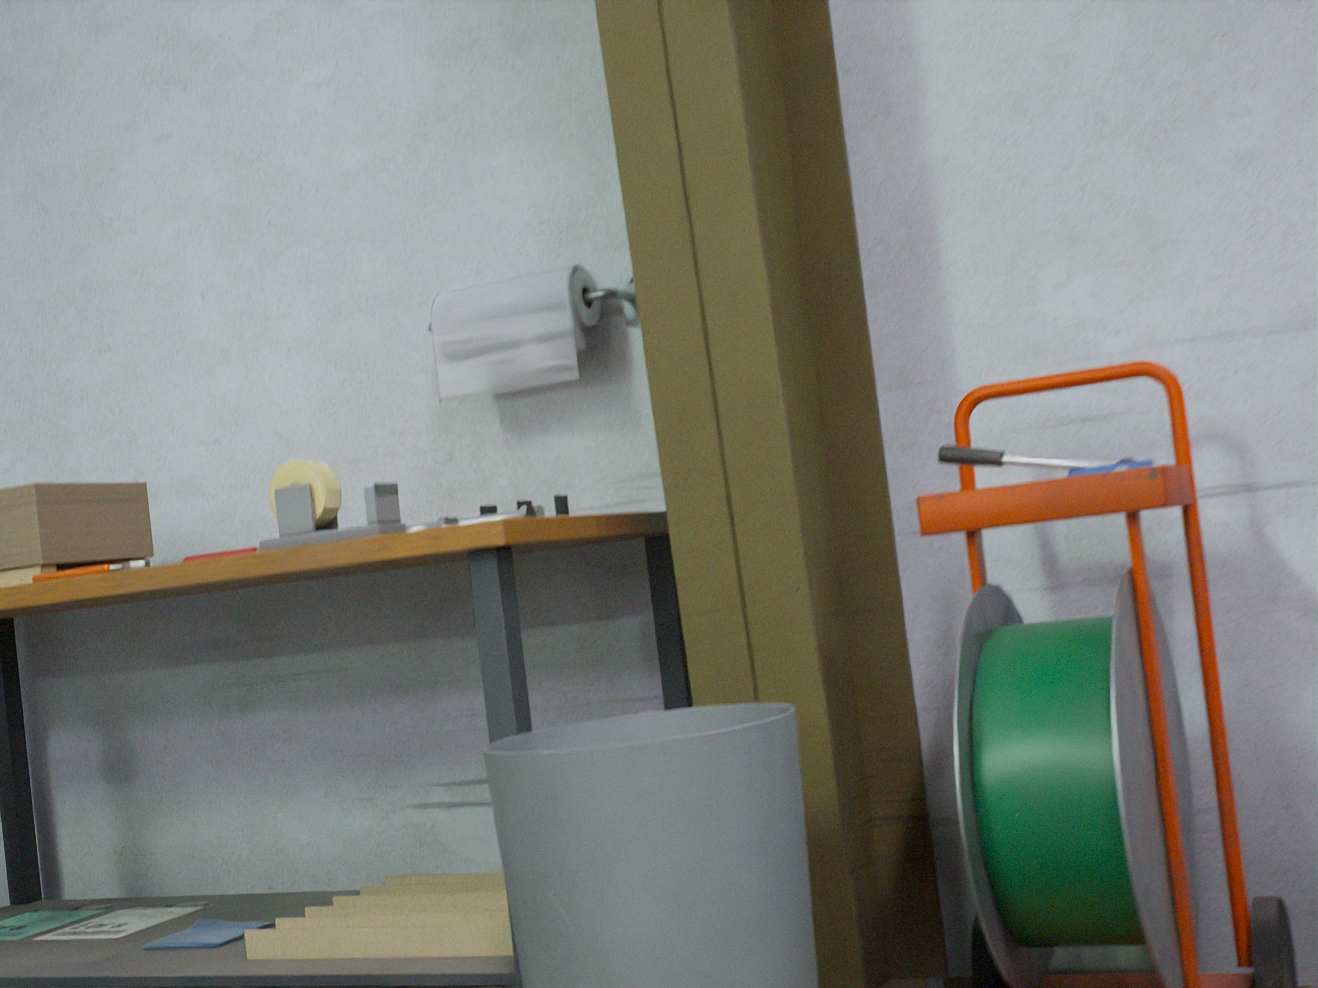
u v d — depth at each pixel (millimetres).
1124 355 2880
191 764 3720
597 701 3304
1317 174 2749
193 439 3707
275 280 3610
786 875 2042
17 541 3138
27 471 3908
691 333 2655
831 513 3065
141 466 3768
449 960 2700
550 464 3341
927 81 3016
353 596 3538
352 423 3533
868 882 2999
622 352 3272
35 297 3891
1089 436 2906
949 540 3010
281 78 3597
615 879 1965
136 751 3784
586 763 1969
